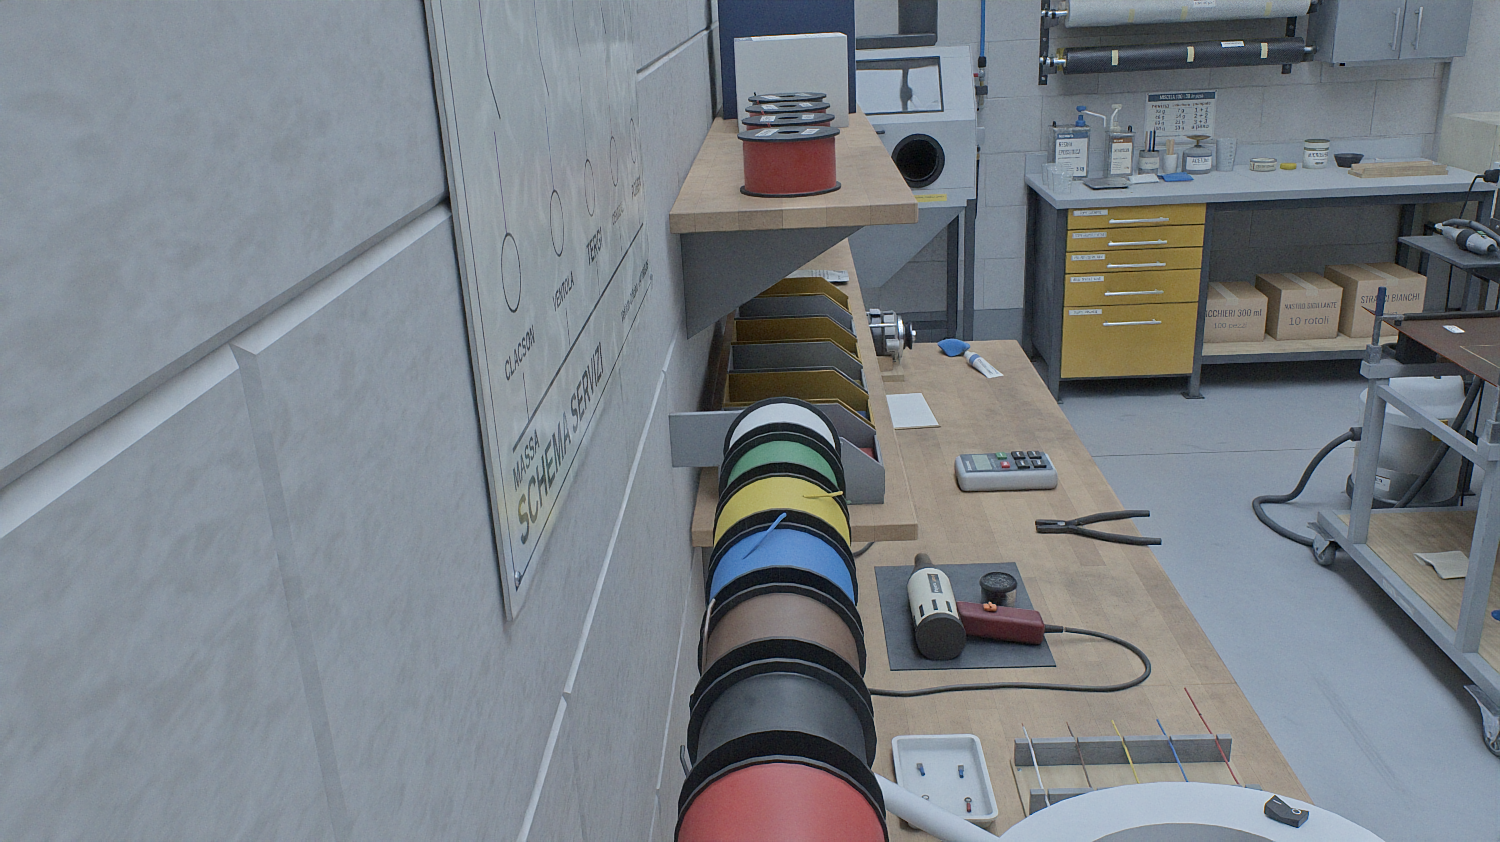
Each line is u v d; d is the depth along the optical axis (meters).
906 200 1.078
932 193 4.906
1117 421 4.968
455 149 0.397
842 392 1.416
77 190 0.192
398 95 0.353
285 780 0.260
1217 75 5.362
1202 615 3.472
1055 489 2.197
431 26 0.378
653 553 0.914
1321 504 4.126
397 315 0.345
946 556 1.968
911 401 2.677
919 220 4.996
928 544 2.013
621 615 0.743
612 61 0.763
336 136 0.303
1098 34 5.320
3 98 0.175
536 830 0.495
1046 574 1.893
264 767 0.250
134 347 0.207
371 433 0.321
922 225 5.017
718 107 1.977
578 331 0.610
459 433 0.405
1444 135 5.302
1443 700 3.021
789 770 0.526
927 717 1.547
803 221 1.079
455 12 0.403
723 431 1.031
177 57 0.225
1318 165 5.265
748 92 1.600
